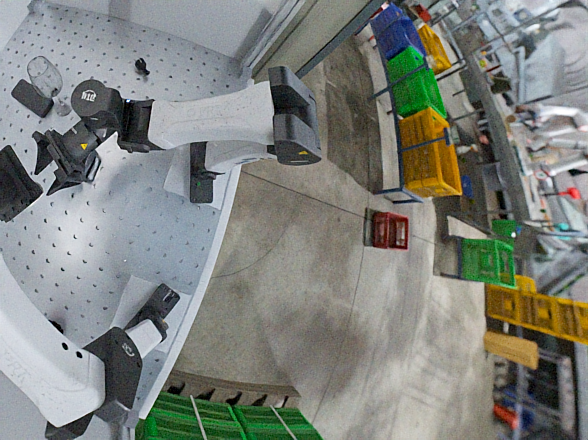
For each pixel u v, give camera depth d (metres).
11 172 0.298
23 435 0.229
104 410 0.100
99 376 0.130
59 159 0.327
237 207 1.216
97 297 0.499
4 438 0.204
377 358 0.668
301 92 0.215
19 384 0.101
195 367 0.879
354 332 0.803
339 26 0.641
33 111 0.655
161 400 0.720
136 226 0.567
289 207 1.195
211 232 0.554
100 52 0.754
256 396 0.694
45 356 0.117
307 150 0.196
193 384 0.769
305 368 0.775
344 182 1.220
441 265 0.804
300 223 1.152
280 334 0.904
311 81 1.516
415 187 0.797
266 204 1.212
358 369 0.675
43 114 0.655
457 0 1.589
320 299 0.951
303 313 0.934
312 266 1.043
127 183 0.606
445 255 0.826
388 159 1.251
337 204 1.170
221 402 0.695
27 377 0.103
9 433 0.220
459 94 1.523
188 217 0.571
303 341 0.858
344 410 0.562
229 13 0.583
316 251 1.075
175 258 0.534
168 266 0.527
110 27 0.793
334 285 0.970
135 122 0.347
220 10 0.589
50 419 0.094
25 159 0.630
